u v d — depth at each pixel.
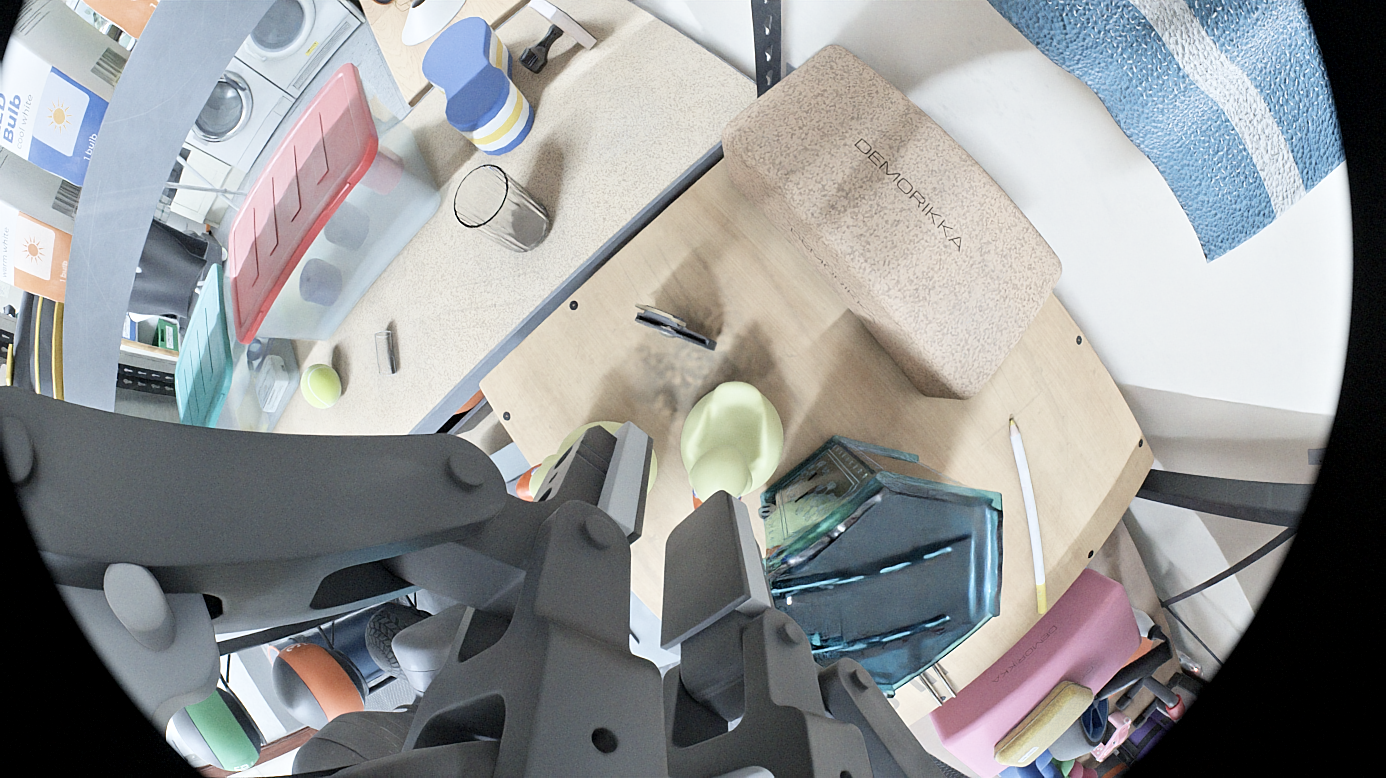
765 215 0.296
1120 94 0.093
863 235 0.218
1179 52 0.053
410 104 0.635
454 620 0.315
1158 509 0.195
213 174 1.494
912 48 0.276
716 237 0.315
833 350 0.275
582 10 0.556
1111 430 0.191
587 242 0.449
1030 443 0.216
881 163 0.225
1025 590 0.176
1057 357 0.226
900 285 0.206
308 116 0.425
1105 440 0.191
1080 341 0.222
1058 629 0.156
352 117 0.381
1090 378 0.211
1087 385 0.211
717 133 0.449
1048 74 0.176
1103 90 0.101
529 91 0.530
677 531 0.090
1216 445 0.104
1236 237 0.053
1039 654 0.149
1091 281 0.235
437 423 0.467
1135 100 0.086
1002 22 0.183
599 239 0.446
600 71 0.510
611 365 0.307
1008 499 0.209
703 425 0.237
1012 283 0.189
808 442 0.262
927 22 0.242
